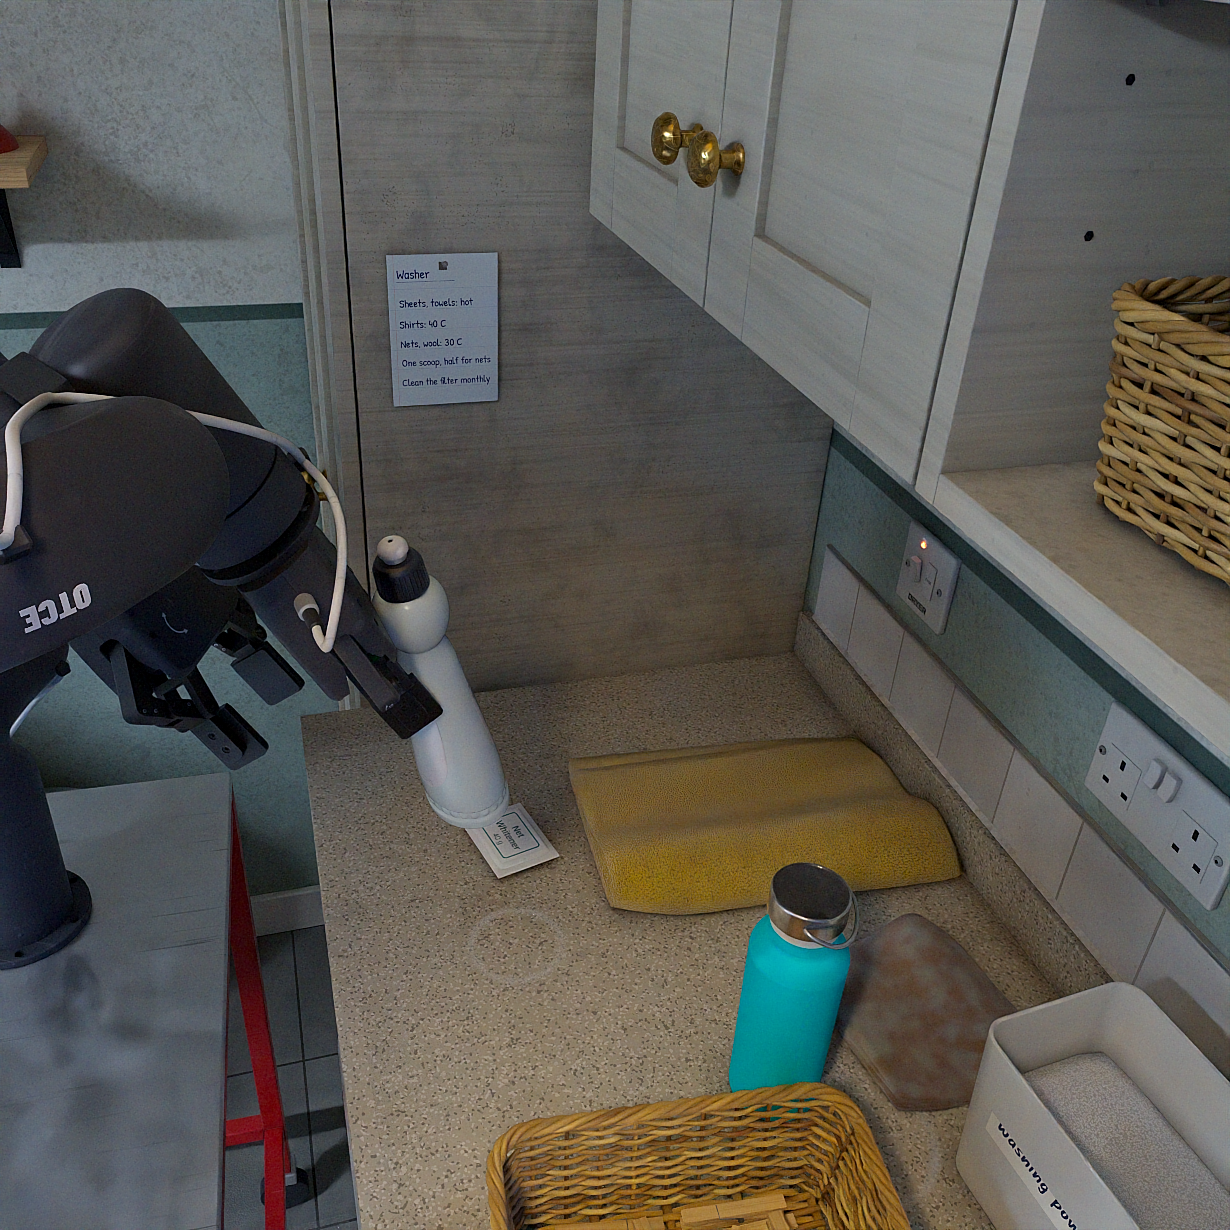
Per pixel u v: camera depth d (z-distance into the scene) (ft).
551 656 4.455
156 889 3.790
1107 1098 2.661
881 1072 2.976
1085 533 1.671
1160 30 1.546
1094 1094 2.667
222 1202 3.004
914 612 3.887
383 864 3.564
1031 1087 2.433
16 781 3.276
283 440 1.897
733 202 2.471
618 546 4.281
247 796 6.594
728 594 4.550
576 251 3.652
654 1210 2.661
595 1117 2.502
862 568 4.199
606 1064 2.990
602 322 3.802
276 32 4.666
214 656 6.063
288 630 2.026
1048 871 3.301
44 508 1.353
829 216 2.130
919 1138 2.855
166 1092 3.157
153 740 6.221
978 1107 2.628
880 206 1.957
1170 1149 2.555
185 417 1.576
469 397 3.788
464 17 3.213
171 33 4.563
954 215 1.714
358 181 3.355
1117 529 1.688
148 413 1.519
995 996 3.189
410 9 3.164
